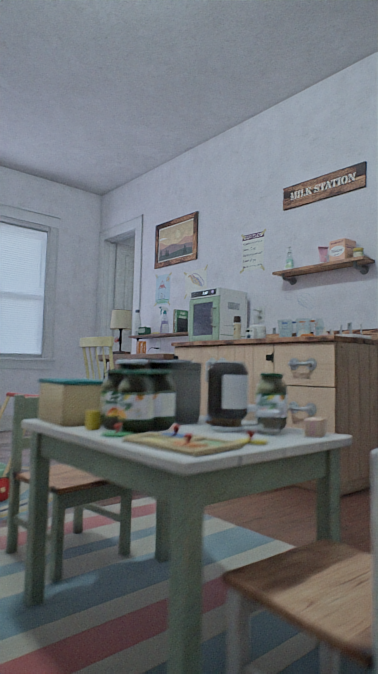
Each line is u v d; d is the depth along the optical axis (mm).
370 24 2572
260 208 3416
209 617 1167
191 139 3908
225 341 2891
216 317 3167
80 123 3688
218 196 3771
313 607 702
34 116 3599
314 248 3033
